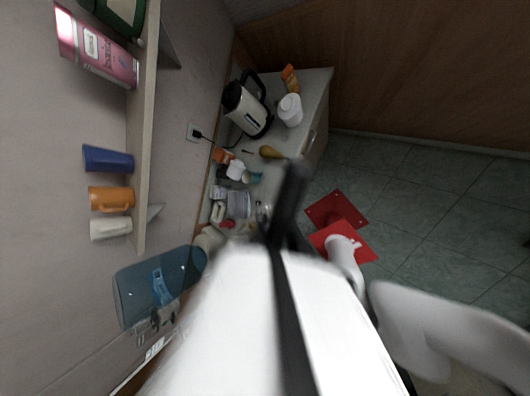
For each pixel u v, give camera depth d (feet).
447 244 2.864
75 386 2.218
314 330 0.168
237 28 1.858
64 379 2.020
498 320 0.568
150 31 0.902
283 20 1.542
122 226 1.350
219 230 3.084
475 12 1.025
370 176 3.527
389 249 3.409
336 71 1.951
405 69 1.593
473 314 0.604
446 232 2.861
